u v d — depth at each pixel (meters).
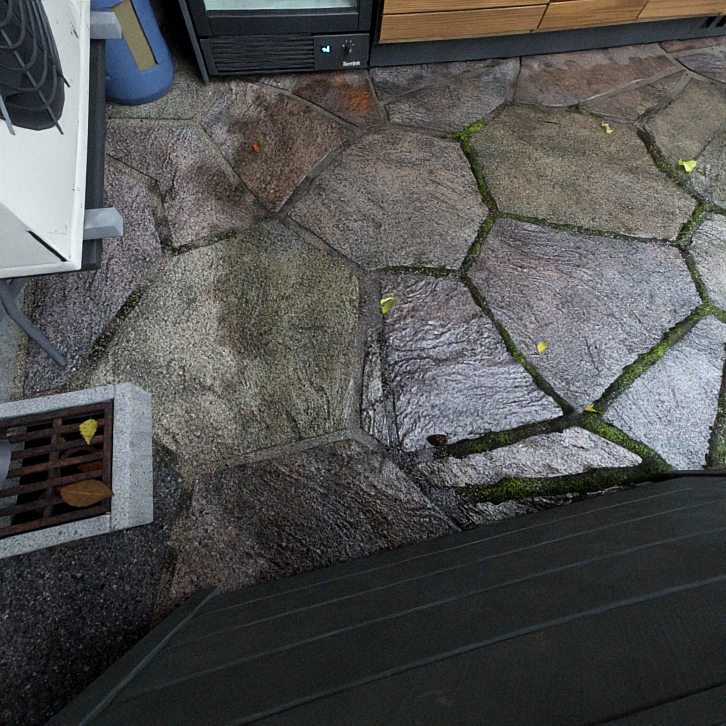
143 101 1.107
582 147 1.189
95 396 0.679
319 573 0.601
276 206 1.007
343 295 0.912
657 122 1.259
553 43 1.329
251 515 0.708
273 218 0.995
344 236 0.982
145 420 0.731
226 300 0.885
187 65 1.203
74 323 0.833
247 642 0.380
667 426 0.837
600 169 1.155
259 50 1.108
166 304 0.869
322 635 0.356
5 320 0.755
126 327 0.841
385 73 1.269
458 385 0.842
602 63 1.367
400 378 0.838
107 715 0.307
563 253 1.013
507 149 1.162
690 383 0.885
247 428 0.773
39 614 0.631
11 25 0.486
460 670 0.249
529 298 0.948
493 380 0.852
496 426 0.810
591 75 1.337
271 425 0.779
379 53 1.227
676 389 0.876
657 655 0.227
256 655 0.347
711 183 1.160
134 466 0.656
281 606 0.472
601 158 1.175
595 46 1.377
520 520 0.655
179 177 1.021
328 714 0.236
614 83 1.325
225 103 1.152
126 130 1.075
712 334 0.944
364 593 0.450
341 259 0.957
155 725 0.274
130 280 0.886
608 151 1.189
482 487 0.755
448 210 1.045
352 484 0.744
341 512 0.722
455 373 0.853
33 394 0.772
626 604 0.295
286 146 1.097
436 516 0.732
